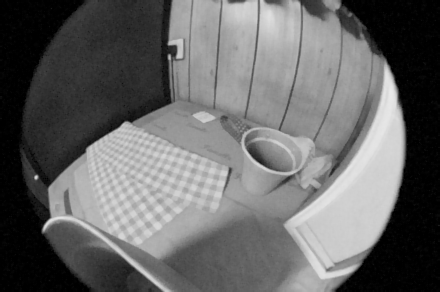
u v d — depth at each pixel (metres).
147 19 0.236
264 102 0.339
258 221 0.154
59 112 0.143
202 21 0.272
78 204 0.120
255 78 0.314
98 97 0.258
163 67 0.469
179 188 0.193
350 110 0.181
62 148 0.178
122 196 0.164
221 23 0.254
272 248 0.117
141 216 0.145
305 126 0.297
